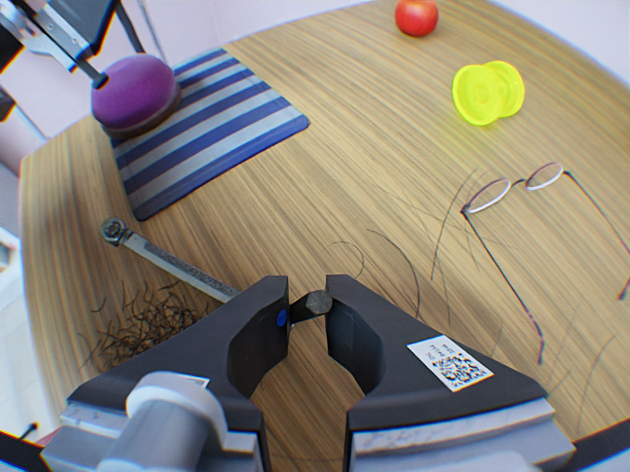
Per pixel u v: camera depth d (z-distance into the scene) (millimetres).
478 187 216
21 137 990
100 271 193
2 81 778
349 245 197
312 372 160
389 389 53
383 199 213
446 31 354
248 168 232
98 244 204
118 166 238
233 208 214
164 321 175
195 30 1207
